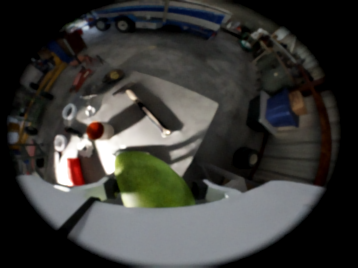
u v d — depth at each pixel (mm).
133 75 380
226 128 1343
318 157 340
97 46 1220
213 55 1576
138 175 58
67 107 297
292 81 774
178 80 1334
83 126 321
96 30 1294
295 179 546
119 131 344
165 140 365
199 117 396
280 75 920
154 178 59
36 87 694
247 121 1375
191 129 385
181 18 878
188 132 382
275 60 1034
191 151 374
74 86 966
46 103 919
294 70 627
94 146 320
